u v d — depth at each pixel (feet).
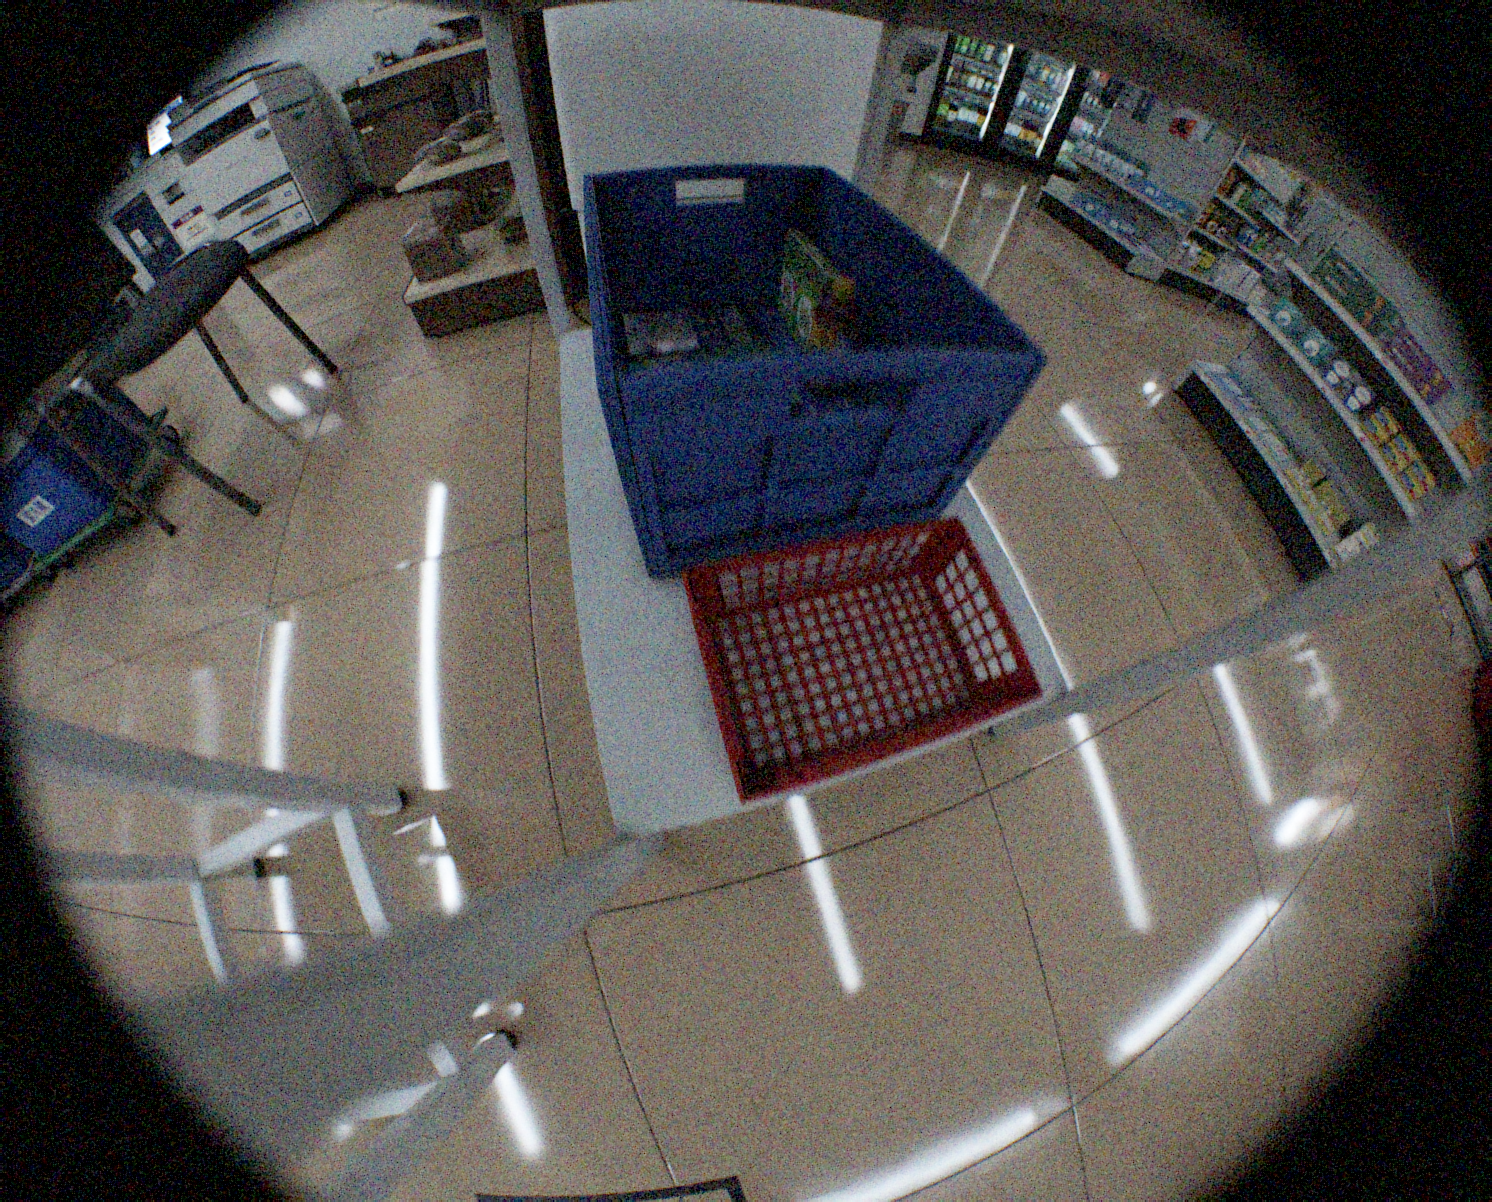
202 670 1.779
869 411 1.127
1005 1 0.574
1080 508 2.753
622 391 0.847
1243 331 5.947
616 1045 1.364
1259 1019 1.233
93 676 1.542
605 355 0.867
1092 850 1.810
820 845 1.807
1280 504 2.887
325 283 3.810
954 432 1.305
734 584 1.434
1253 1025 1.224
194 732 1.614
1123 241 5.265
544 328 3.173
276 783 0.988
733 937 1.619
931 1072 1.351
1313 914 1.499
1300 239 8.613
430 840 1.651
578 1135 1.133
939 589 1.699
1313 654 2.443
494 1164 0.984
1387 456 1.736
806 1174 1.107
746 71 1.680
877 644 1.571
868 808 1.885
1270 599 2.636
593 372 2.098
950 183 6.302
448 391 2.823
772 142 2.152
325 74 3.185
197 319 1.381
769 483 1.278
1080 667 2.240
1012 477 2.799
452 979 0.276
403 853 1.604
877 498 1.566
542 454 2.590
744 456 1.182
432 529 2.321
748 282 2.222
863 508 1.551
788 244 1.940
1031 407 3.178
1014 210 6.058
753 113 1.945
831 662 1.534
